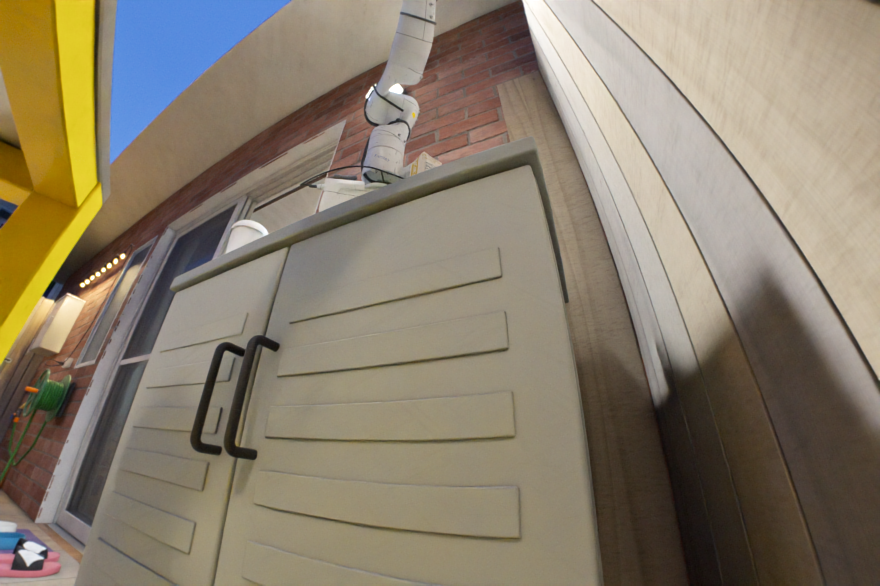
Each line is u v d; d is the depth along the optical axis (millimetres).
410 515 232
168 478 371
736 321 202
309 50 1783
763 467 184
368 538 238
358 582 221
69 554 1016
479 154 381
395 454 265
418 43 510
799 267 131
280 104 2091
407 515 233
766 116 128
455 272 324
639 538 424
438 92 1338
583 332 617
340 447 290
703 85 173
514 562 191
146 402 489
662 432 463
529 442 226
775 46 110
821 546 130
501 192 352
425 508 230
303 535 262
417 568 213
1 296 176
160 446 415
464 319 295
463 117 1152
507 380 255
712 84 163
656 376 459
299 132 1854
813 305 126
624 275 580
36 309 2706
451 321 300
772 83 118
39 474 1499
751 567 203
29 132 162
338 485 269
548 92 1016
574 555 179
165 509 352
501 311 283
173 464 379
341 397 316
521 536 198
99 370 1735
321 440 302
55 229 211
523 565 188
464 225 352
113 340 1844
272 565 256
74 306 2595
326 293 394
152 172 2550
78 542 1154
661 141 265
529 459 220
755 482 195
